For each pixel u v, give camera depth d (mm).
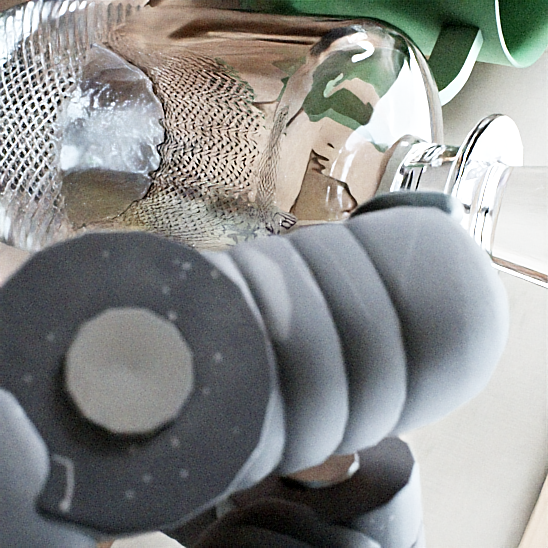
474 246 57
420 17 378
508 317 57
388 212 56
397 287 52
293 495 61
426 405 54
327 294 51
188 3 411
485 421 468
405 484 61
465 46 362
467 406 478
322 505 60
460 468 454
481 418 470
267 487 63
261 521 58
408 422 54
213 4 426
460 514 437
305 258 52
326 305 50
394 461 64
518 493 435
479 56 387
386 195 58
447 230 56
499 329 55
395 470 63
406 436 477
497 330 55
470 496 442
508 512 430
